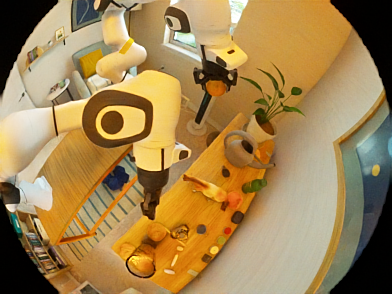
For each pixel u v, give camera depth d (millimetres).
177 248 372
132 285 590
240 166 597
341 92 245
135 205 1072
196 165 573
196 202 494
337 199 126
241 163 569
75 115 171
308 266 83
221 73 327
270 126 652
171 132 224
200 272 358
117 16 235
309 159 357
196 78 365
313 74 555
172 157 247
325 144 294
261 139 622
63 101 1148
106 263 650
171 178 1300
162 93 179
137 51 409
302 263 105
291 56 603
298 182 347
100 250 711
